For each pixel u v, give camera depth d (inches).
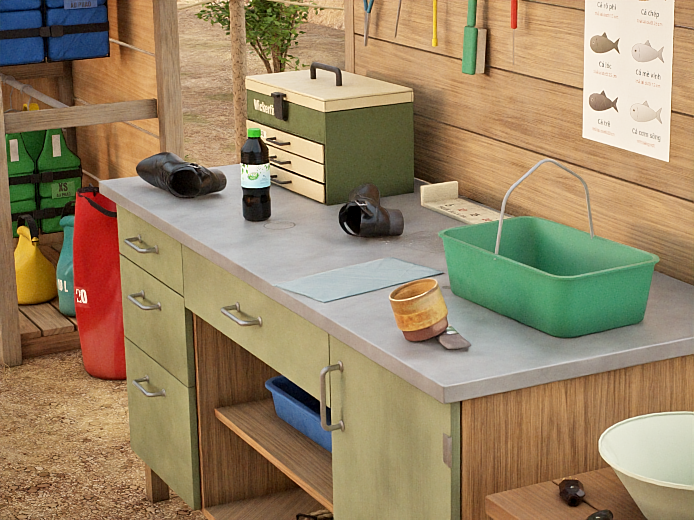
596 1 126.01
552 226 120.33
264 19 373.07
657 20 119.53
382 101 146.53
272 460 136.67
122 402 192.87
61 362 207.31
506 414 104.47
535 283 108.95
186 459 149.49
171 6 204.53
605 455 93.31
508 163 140.92
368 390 112.79
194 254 140.16
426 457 106.32
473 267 115.20
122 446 179.51
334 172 145.68
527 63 136.06
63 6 213.79
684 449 98.96
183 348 146.04
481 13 141.52
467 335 109.69
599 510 96.11
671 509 91.28
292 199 148.75
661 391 109.94
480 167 145.26
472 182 146.88
